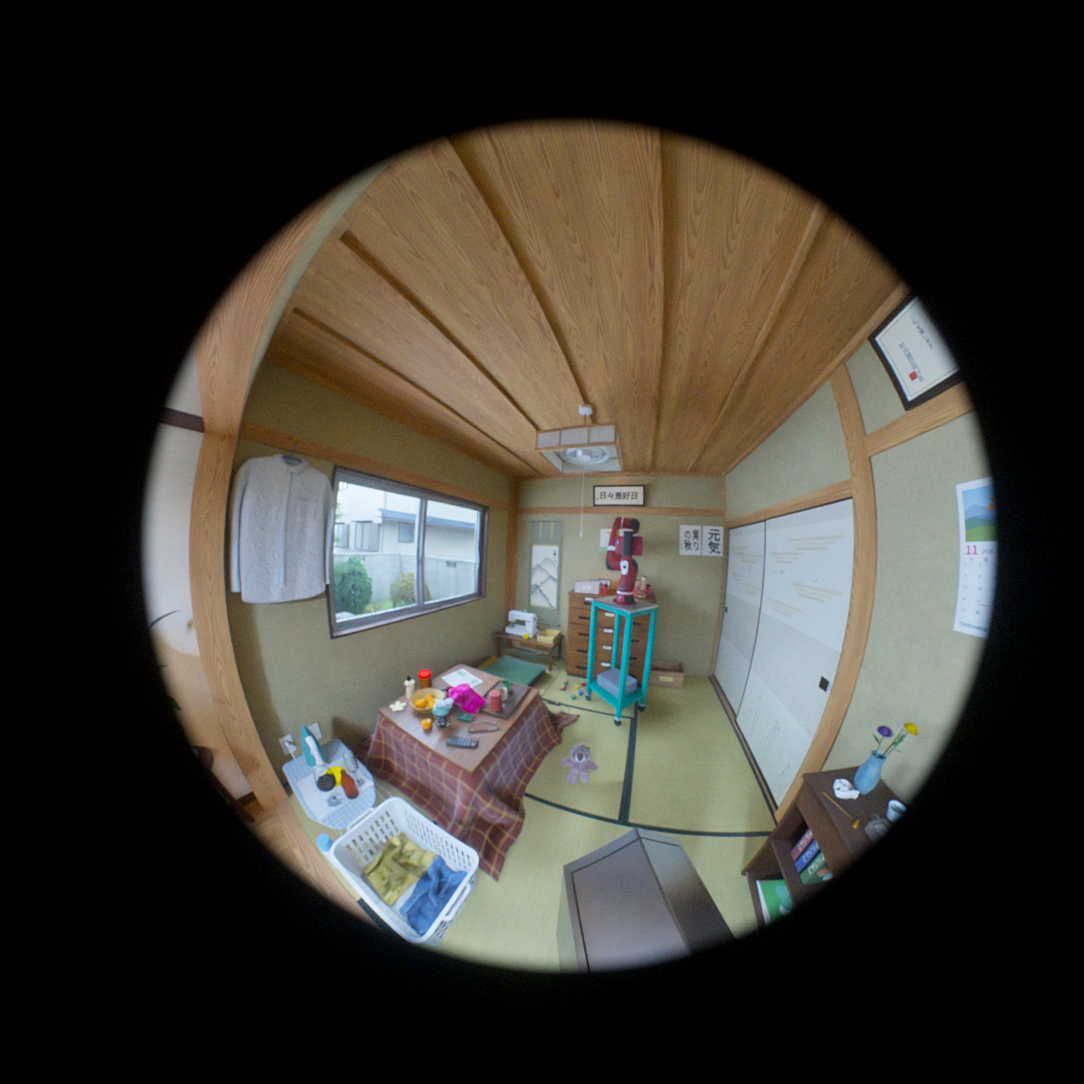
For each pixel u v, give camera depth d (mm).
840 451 639
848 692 495
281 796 385
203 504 337
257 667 545
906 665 297
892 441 369
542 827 718
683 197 215
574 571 2740
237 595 508
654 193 216
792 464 1022
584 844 633
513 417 1472
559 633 2655
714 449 1696
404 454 1436
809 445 848
